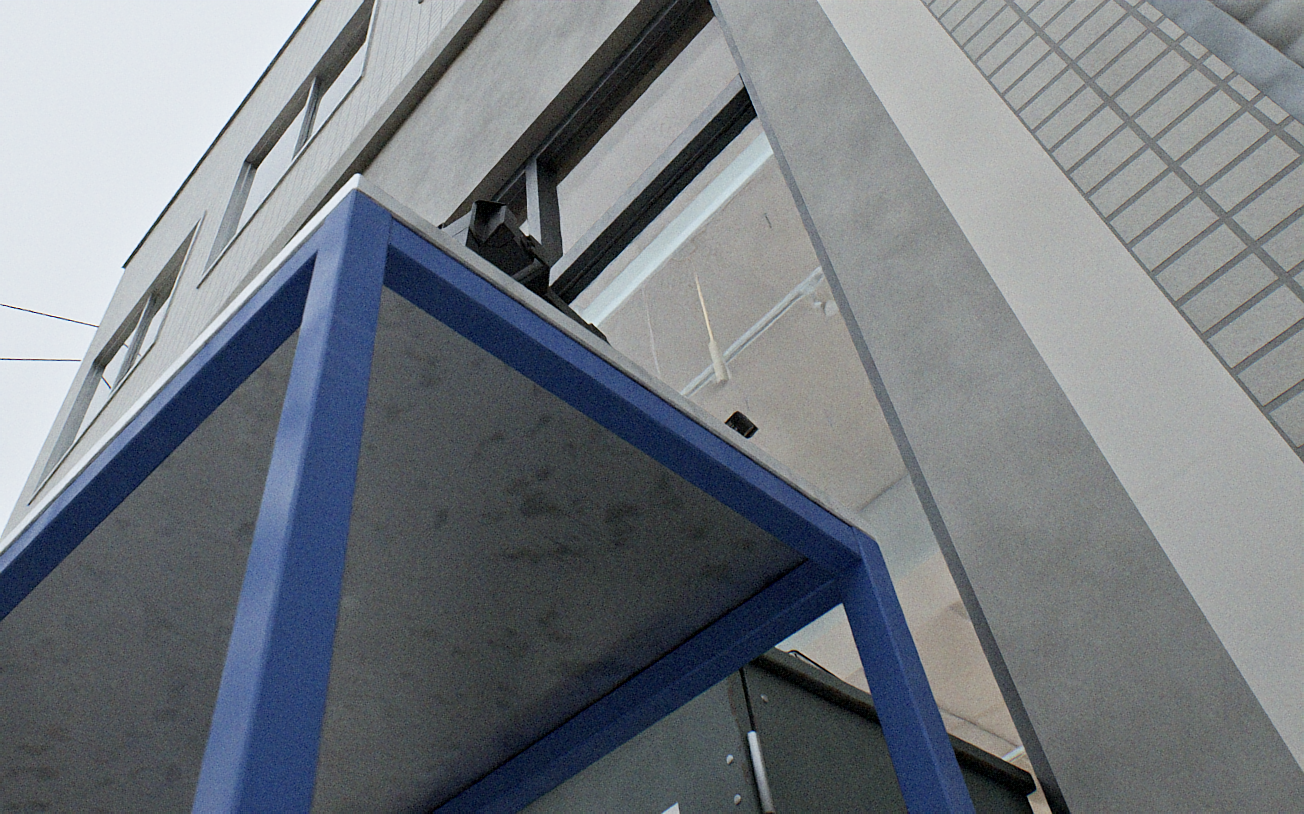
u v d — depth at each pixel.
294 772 0.339
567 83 2.994
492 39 3.844
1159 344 1.137
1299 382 1.002
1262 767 0.869
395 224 0.604
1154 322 1.155
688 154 2.370
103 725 0.840
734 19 2.358
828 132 1.838
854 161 1.736
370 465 0.708
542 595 0.779
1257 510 0.973
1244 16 1.361
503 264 1.157
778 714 0.904
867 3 1.954
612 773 0.949
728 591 0.784
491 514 0.735
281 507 0.419
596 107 2.969
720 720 0.882
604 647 0.812
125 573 0.753
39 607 0.768
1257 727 0.886
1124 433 1.116
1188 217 1.189
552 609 0.788
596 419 0.656
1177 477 1.047
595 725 0.829
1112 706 0.985
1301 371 1.006
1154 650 0.981
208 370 0.626
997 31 1.619
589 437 0.701
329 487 0.432
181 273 6.764
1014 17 1.604
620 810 0.918
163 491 0.713
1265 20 1.327
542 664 0.820
